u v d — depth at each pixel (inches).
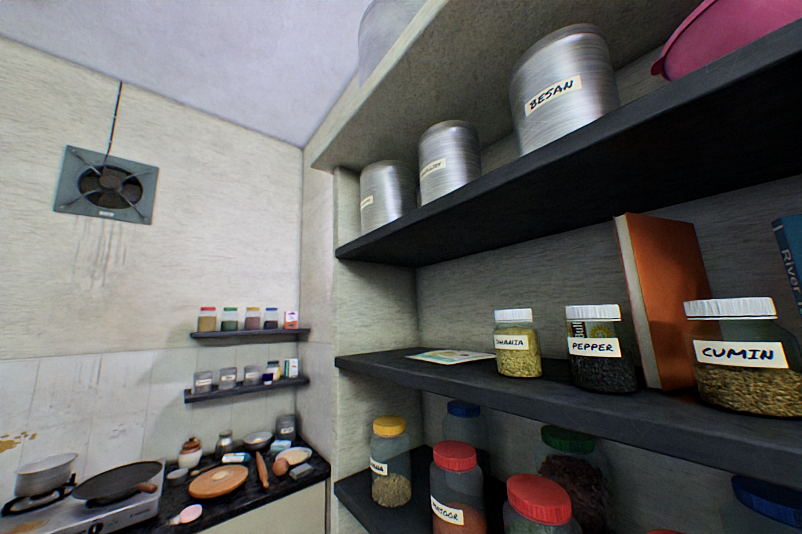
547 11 17.64
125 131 60.69
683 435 9.02
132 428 53.40
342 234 32.95
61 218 52.51
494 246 28.48
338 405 29.03
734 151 12.66
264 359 69.93
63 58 56.21
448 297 34.23
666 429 9.34
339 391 29.36
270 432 67.98
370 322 33.30
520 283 27.04
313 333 67.77
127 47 54.36
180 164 66.07
